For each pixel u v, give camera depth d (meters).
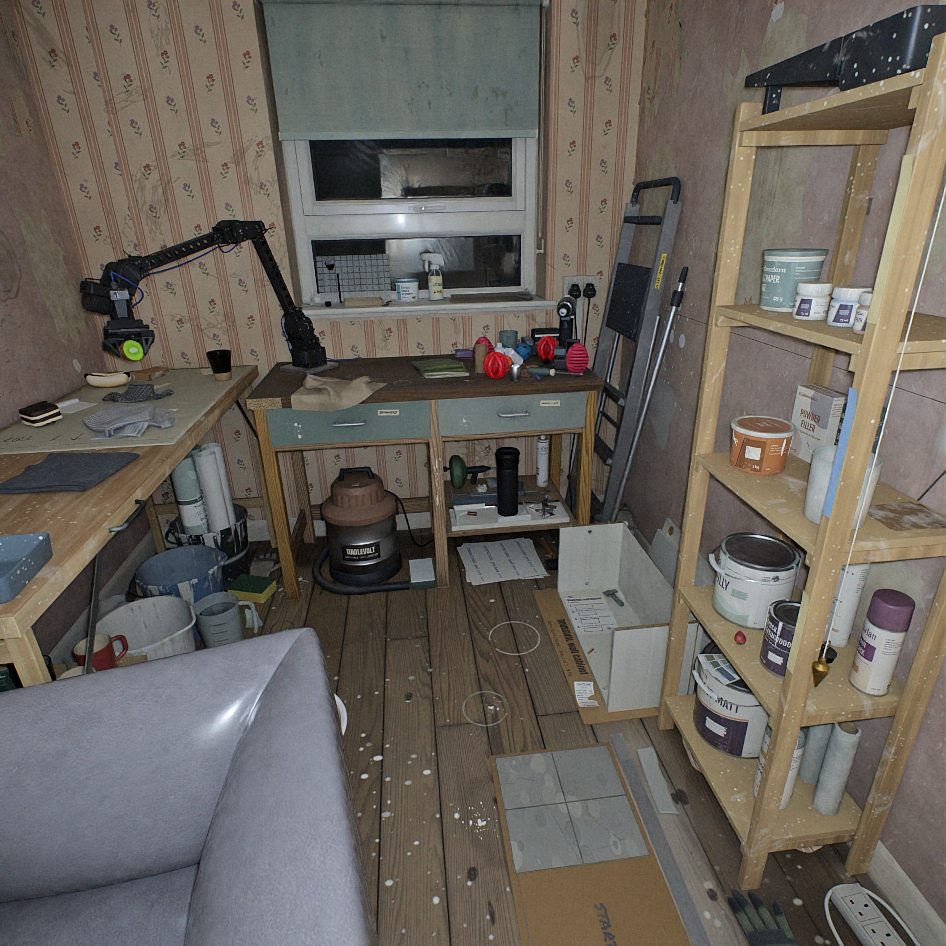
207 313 2.293
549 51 2.113
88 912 0.781
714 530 1.850
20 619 0.879
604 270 2.408
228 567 2.304
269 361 2.391
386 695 1.785
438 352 2.457
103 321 2.260
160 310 2.269
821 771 1.254
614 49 2.112
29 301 1.871
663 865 1.296
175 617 1.872
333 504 2.273
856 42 0.775
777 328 0.996
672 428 2.100
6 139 1.813
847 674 1.167
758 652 1.231
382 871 1.302
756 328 1.555
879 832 1.223
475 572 2.384
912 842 1.157
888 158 1.103
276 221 2.198
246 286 2.272
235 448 2.514
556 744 1.604
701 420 1.285
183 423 1.674
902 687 1.132
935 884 1.109
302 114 2.143
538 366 2.189
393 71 2.125
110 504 1.194
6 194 1.795
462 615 2.137
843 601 1.203
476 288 2.581
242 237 1.859
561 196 2.280
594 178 2.269
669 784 1.484
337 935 0.530
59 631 1.908
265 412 1.950
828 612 0.972
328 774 0.687
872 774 1.250
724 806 1.295
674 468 2.106
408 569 2.428
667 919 1.197
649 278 2.008
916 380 1.075
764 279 1.105
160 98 2.011
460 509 2.338
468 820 1.407
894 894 1.208
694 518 1.381
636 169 2.259
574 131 2.199
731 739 1.397
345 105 2.148
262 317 2.323
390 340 2.415
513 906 1.229
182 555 2.147
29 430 1.648
